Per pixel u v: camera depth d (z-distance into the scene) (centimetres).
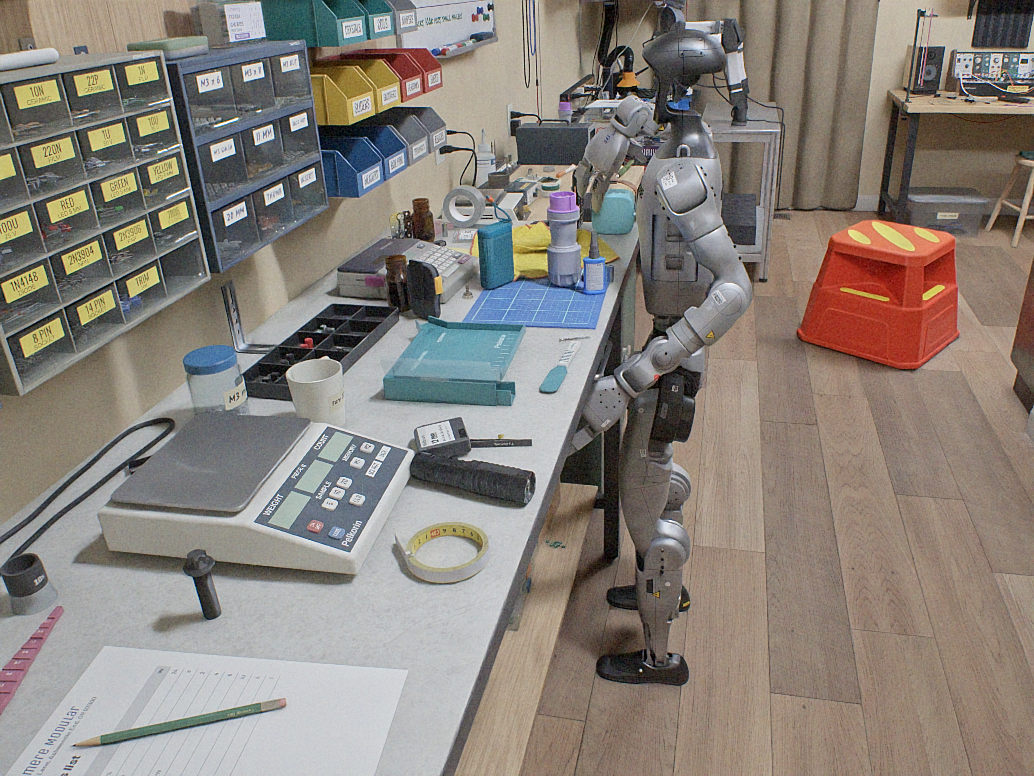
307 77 117.6
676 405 148.6
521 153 277.6
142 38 104.2
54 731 62.9
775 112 414.7
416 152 154.1
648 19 491.5
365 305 137.6
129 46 92.1
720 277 131.5
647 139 325.9
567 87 389.0
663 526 164.4
